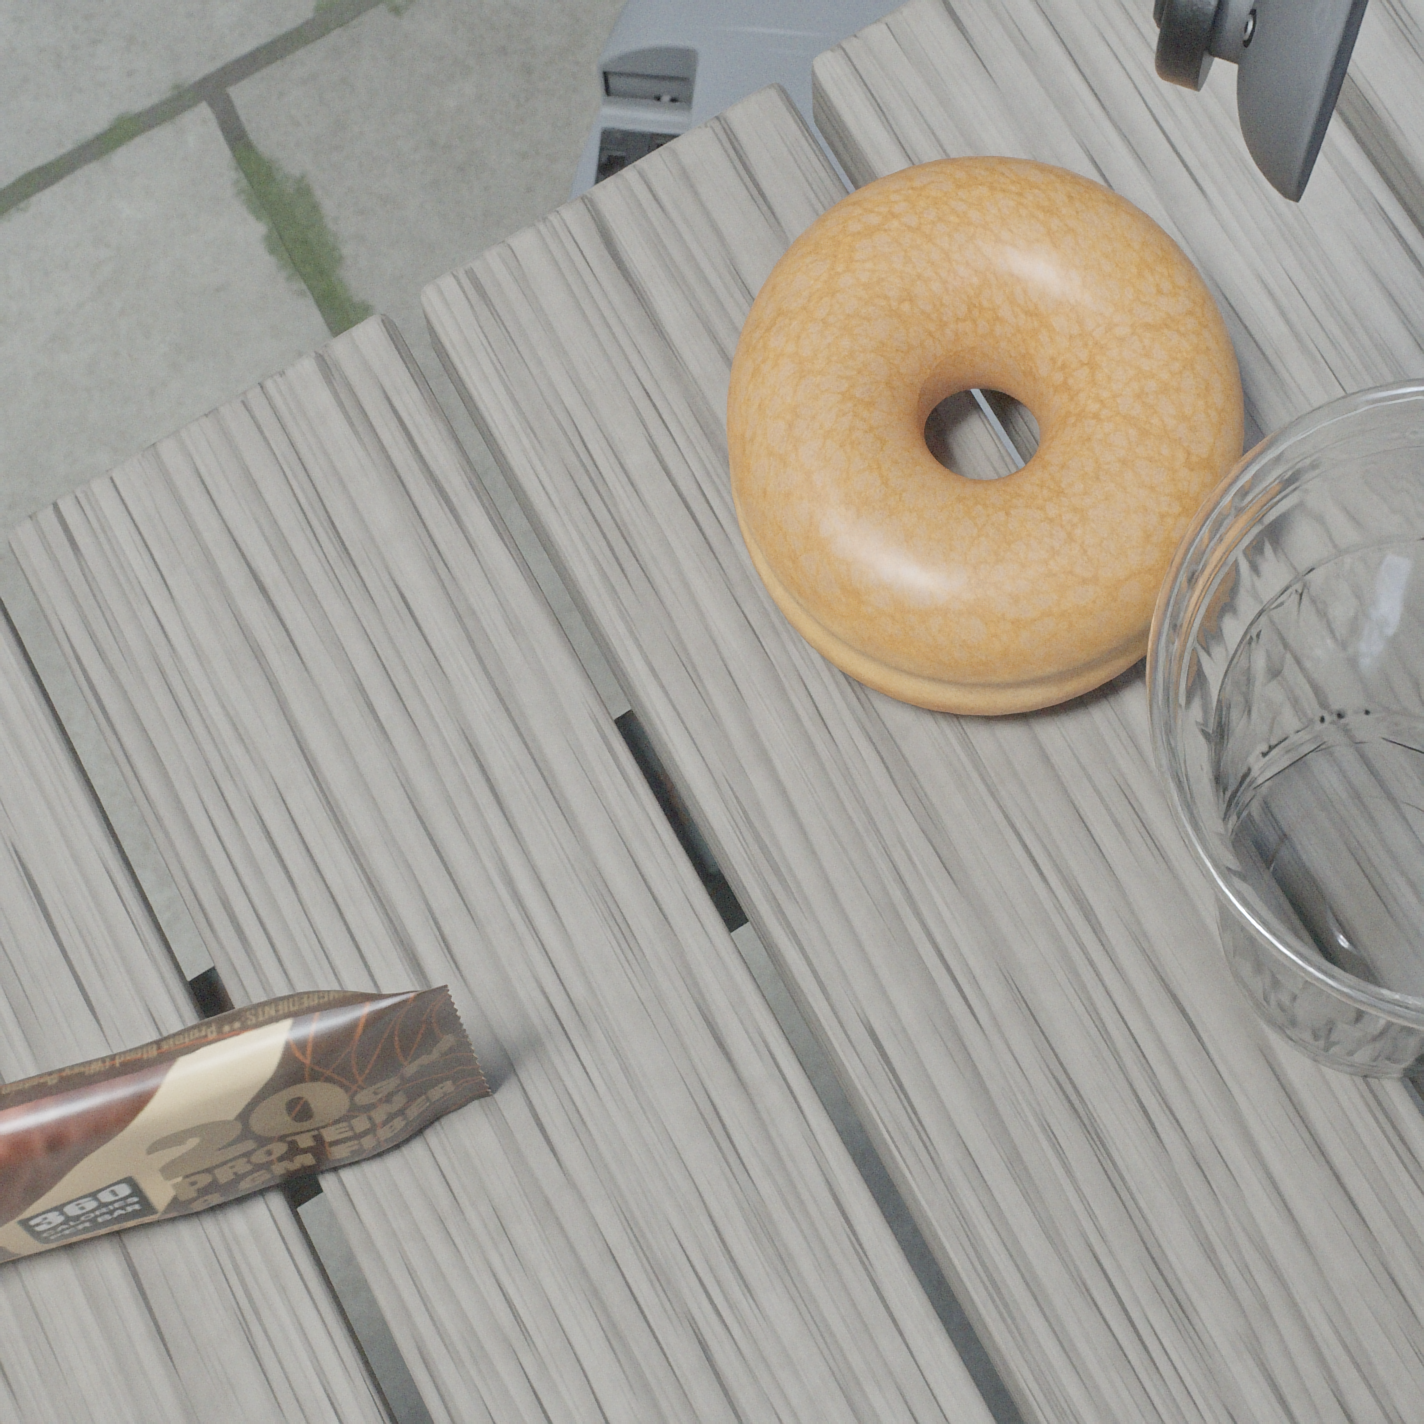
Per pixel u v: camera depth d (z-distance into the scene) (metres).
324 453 0.590
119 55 1.490
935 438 0.585
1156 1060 0.543
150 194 1.464
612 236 0.603
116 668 0.577
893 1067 0.545
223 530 0.586
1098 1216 0.535
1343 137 0.602
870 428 0.544
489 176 1.459
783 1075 0.546
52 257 1.455
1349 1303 0.528
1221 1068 0.542
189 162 1.469
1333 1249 0.531
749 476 0.547
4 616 0.584
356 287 1.443
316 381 0.595
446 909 0.559
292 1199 0.593
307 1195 0.596
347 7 1.493
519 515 1.400
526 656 0.574
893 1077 0.544
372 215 1.455
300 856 0.563
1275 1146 0.537
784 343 0.549
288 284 1.445
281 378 0.596
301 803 0.567
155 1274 0.539
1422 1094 0.556
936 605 0.533
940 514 0.536
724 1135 0.542
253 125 1.474
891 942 0.553
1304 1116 0.539
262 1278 0.538
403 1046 0.503
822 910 0.555
